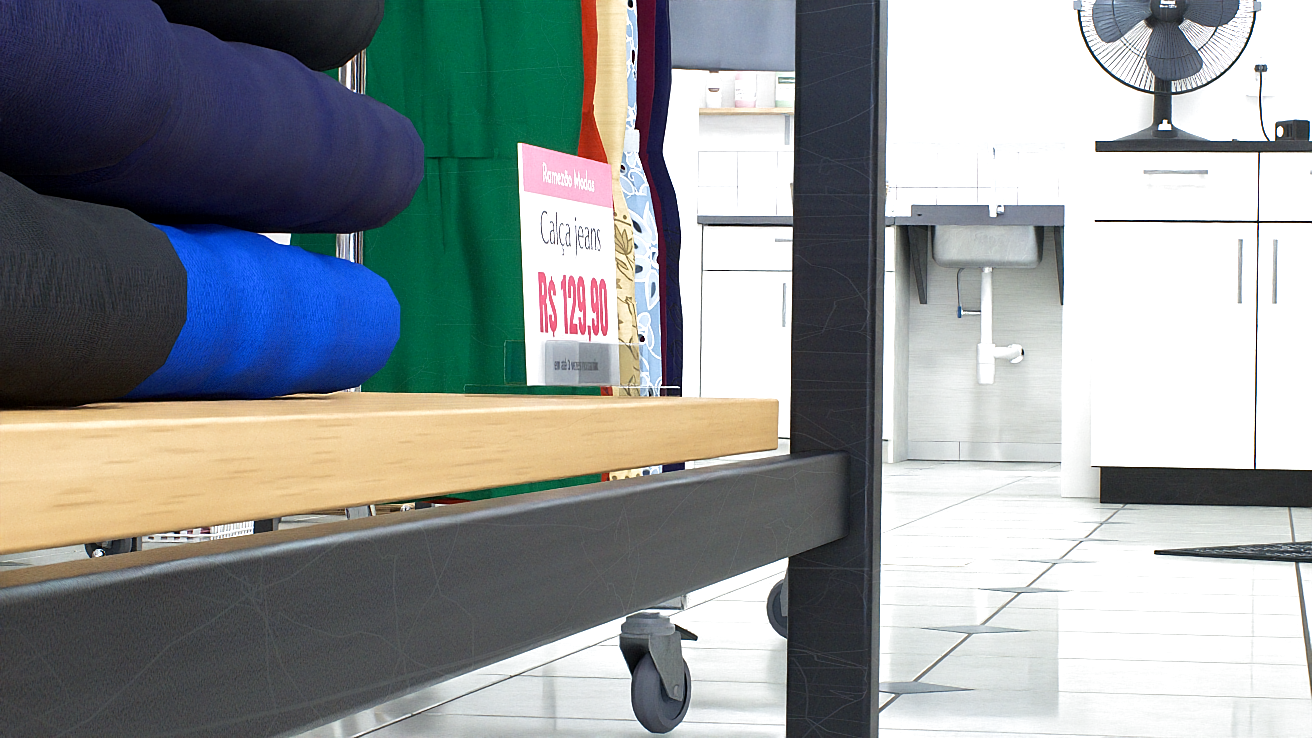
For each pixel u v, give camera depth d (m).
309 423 0.603
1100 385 8.339
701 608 4.441
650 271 3.161
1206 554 5.896
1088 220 8.789
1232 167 8.284
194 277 0.756
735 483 0.924
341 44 0.919
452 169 2.937
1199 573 5.399
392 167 0.905
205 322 0.762
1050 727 2.983
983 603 4.612
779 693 3.268
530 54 2.923
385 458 0.655
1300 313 8.253
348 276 0.903
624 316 3.087
